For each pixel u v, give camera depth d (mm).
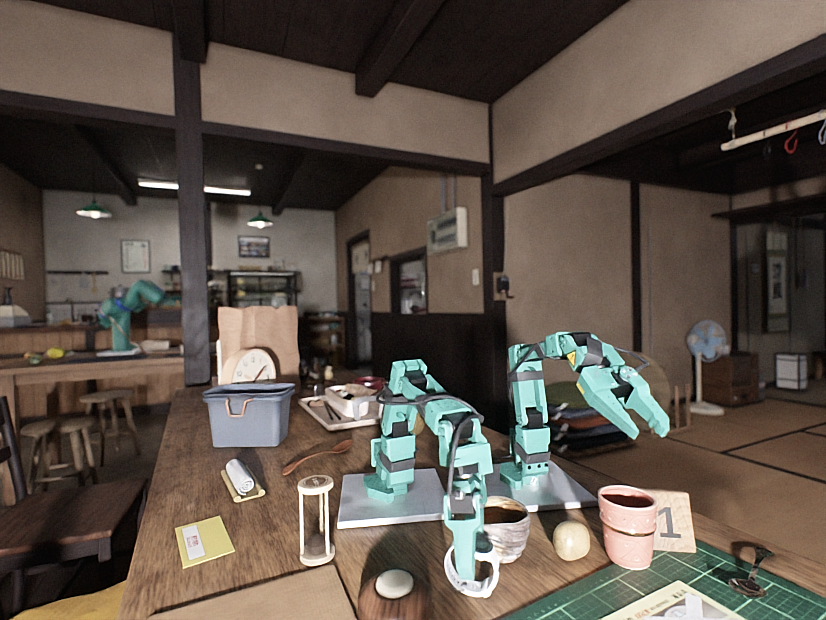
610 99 2154
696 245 4113
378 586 469
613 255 3620
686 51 1807
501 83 2780
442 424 528
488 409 3160
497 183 2982
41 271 5329
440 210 3757
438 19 2143
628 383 544
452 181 3496
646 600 481
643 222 3783
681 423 3350
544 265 3290
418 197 4155
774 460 2558
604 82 2184
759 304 4589
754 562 530
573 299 3423
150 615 482
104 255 5693
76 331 3804
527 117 2721
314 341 6556
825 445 2796
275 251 6637
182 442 1105
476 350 3289
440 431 530
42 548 1133
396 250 4701
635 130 2001
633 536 528
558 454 2732
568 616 460
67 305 5517
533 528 644
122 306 2639
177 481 855
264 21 2132
